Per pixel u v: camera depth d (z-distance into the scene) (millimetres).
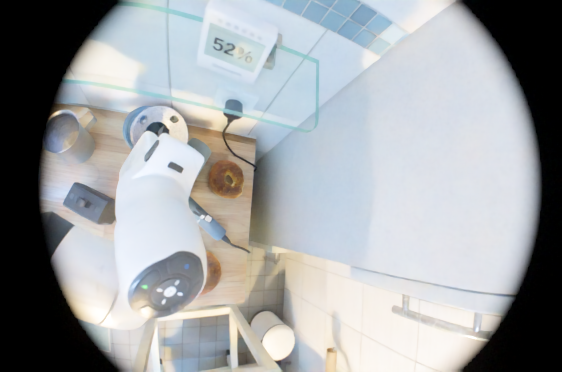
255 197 828
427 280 214
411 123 256
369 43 292
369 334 784
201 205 551
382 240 276
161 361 1063
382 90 305
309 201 456
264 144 696
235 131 610
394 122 280
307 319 1182
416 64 255
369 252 293
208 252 525
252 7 246
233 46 213
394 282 252
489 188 172
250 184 616
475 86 188
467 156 193
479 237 175
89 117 461
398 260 250
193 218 239
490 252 164
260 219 739
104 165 466
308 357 1117
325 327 1030
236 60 229
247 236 590
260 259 1455
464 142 197
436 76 229
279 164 641
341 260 343
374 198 298
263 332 1167
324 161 423
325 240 388
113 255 208
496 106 170
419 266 225
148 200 215
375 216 292
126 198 229
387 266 263
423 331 599
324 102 450
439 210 214
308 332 1154
